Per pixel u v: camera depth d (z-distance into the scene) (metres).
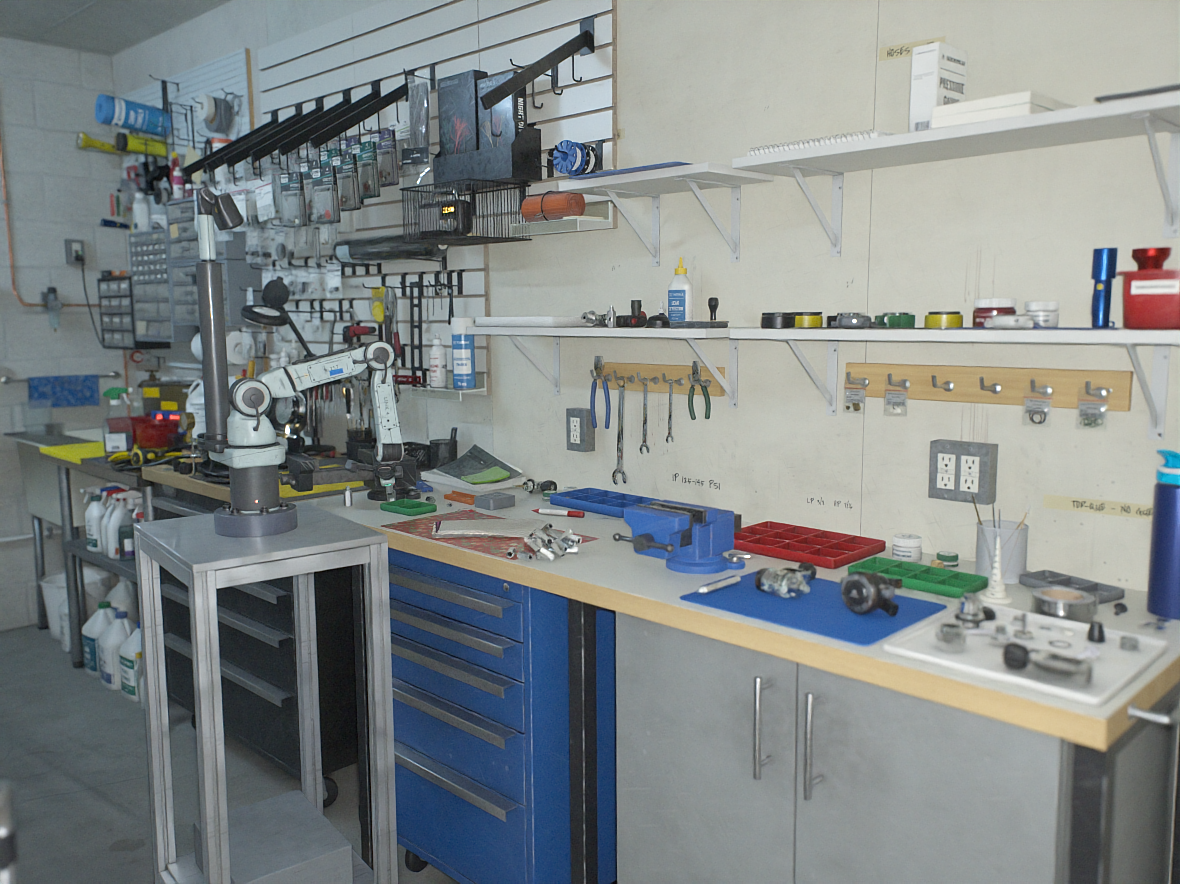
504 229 2.806
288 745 2.783
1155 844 1.653
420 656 2.223
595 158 2.471
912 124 1.792
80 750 3.265
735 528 1.959
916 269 1.981
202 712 1.886
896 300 2.017
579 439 2.645
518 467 2.896
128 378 4.788
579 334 2.329
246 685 2.857
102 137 4.618
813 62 2.096
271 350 3.860
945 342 1.954
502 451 2.940
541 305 2.758
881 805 1.477
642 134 2.441
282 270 3.635
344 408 3.532
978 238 1.889
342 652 2.791
